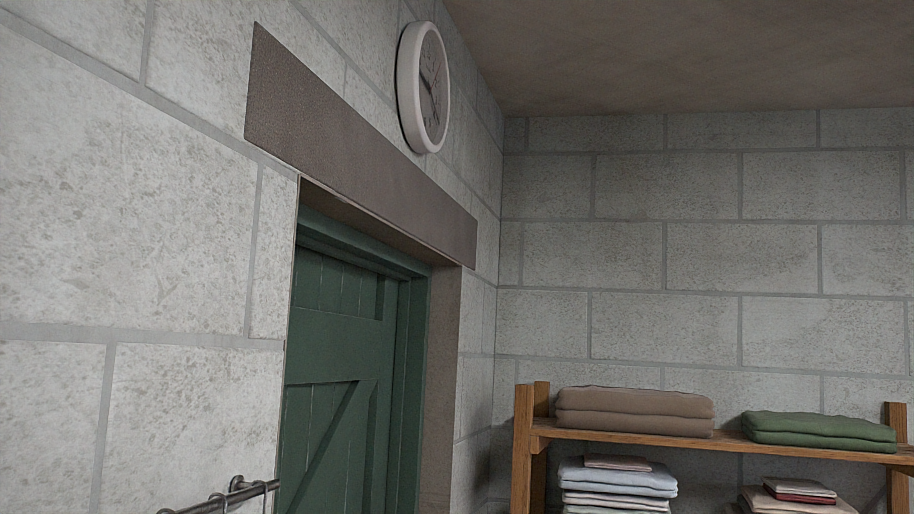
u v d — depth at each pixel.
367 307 1.724
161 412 0.703
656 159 2.314
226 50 0.800
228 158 0.811
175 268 0.721
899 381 2.066
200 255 0.762
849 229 2.152
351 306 1.627
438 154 1.660
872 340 2.097
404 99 1.351
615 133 2.356
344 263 1.583
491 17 1.727
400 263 1.652
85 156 0.601
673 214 2.277
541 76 2.072
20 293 0.540
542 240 2.363
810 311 2.146
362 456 1.711
